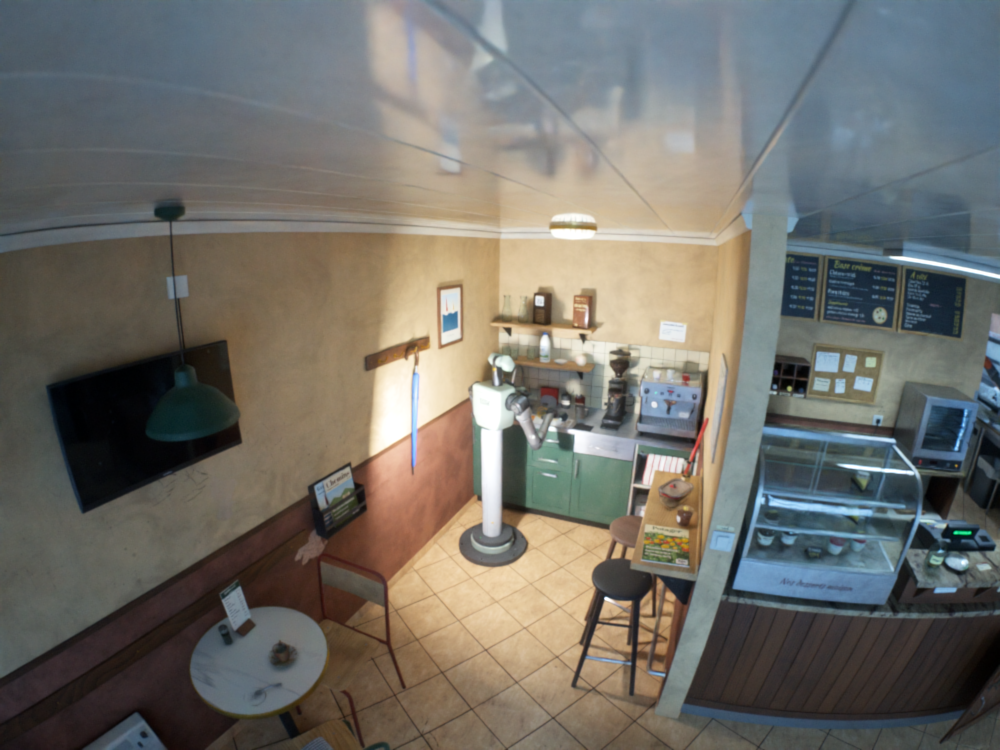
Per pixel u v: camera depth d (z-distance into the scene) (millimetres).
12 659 675
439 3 231
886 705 1391
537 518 3803
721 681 1746
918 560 1335
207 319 1539
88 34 157
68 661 909
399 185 1012
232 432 1619
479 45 292
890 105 277
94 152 395
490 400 3021
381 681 2113
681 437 3280
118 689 1081
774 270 1311
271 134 489
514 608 2741
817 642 1516
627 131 519
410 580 2980
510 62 327
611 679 2152
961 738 1022
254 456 1811
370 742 1724
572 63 321
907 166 440
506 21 253
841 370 3003
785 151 513
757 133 458
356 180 905
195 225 1406
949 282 2461
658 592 2839
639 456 3606
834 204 885
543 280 3873
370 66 320
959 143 295
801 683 1576
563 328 3673
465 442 3751
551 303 3796
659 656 2286
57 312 985
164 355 1319
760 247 1314
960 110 226
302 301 1998
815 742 1500
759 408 1425
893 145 378
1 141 236
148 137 401
